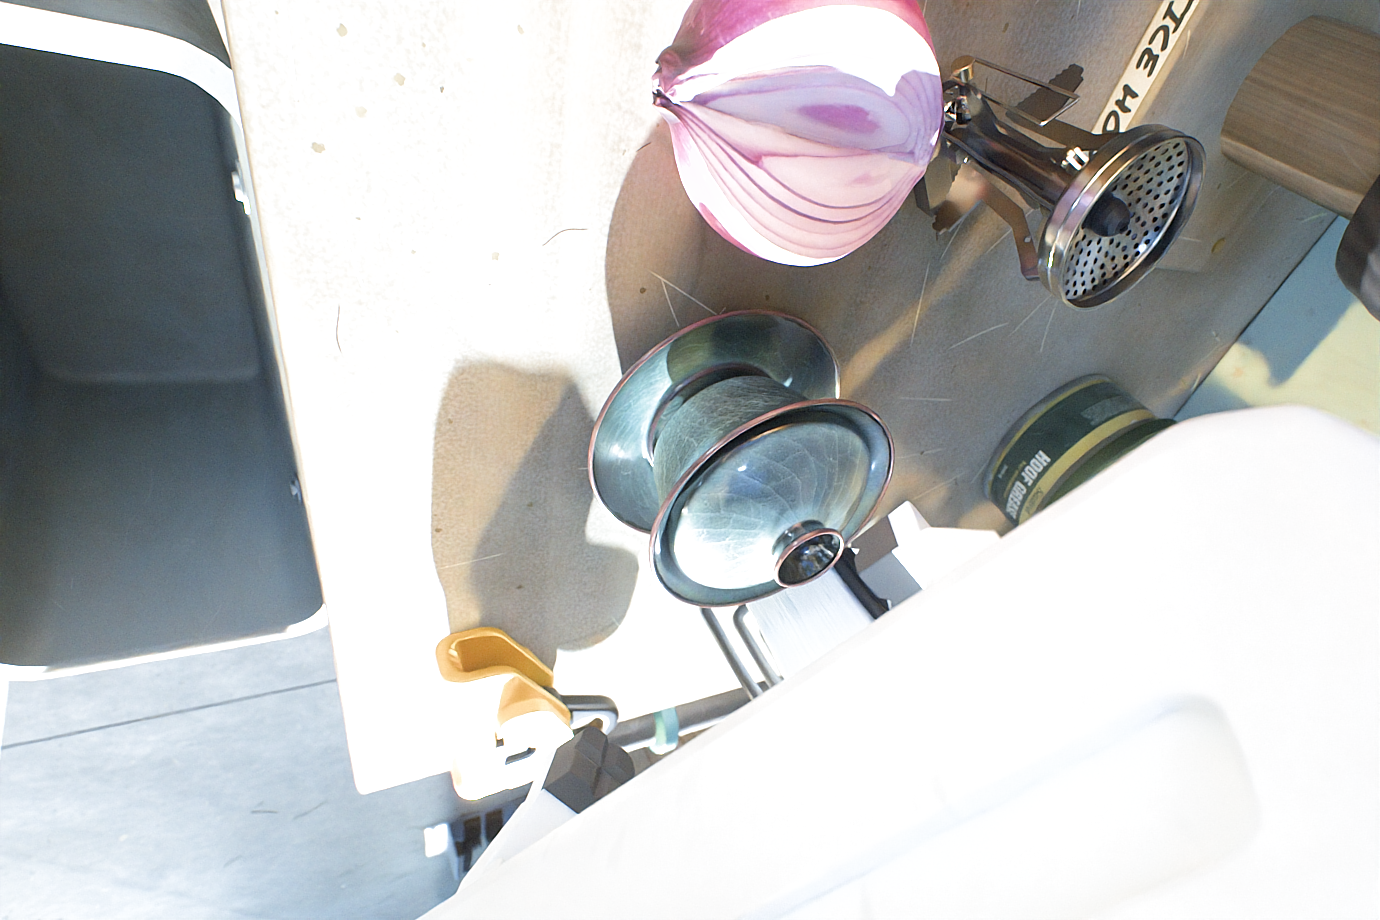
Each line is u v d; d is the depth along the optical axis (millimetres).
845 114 179
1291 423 74
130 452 379
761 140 177
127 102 331
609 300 237
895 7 154
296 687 1539
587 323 239
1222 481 75
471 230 201
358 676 309
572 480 286
